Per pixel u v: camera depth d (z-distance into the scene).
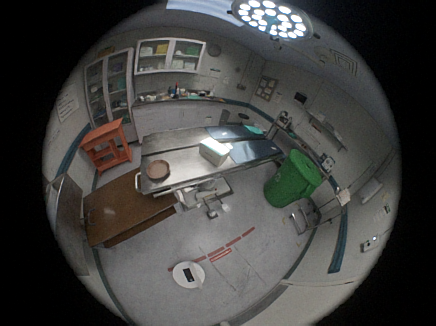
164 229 0.967
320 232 1.095
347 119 0.739
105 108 0.733
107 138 0.806
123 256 0.514
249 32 0.556
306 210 1.680
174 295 0.435
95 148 0.885
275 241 1.160
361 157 0.635
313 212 1.577
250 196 1.605
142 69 0.753
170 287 0.502
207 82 1.792
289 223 1.405
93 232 0.283
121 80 0.619
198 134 0.885
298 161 1.092
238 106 2.763
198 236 1.037
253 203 1.530
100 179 0.931
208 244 1.000
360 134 0.558
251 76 2.015
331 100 0.892
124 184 0.739
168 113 1.498
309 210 1.699
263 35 0.534
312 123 1.487
